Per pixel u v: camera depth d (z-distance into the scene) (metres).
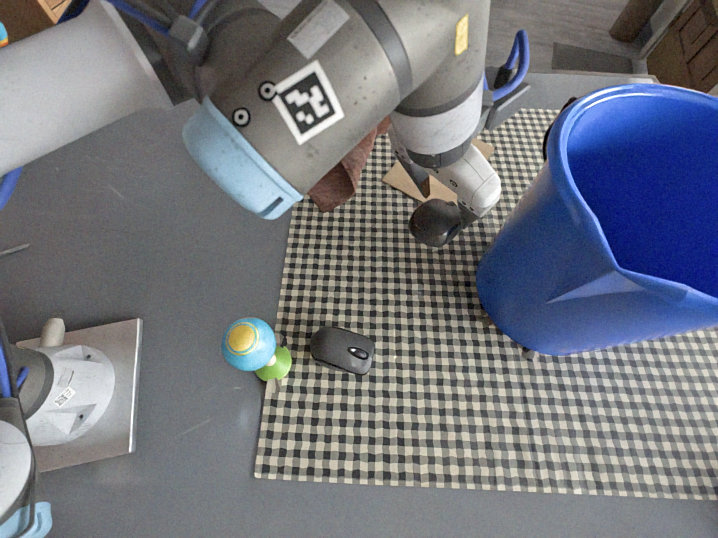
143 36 0.158
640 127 0.360
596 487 0.390
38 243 0.551
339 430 0.420
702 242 0.372
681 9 1.943
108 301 0.503
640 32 2.290
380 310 0.494
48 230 0.563
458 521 0.376
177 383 0.447
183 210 0.582
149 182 0.612
